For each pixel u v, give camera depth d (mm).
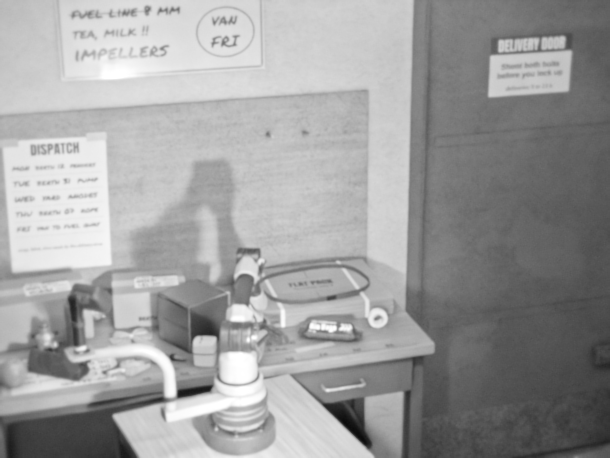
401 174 3644
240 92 3389
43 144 3252
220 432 2650
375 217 3669
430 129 3647
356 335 3157
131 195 3383
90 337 3201
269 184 3505
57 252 3374
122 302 3236
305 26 3380
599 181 3910
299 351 3116
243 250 2788
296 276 3499
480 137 3709
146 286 3286
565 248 3963
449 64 3590
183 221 3461
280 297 3342
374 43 3464
